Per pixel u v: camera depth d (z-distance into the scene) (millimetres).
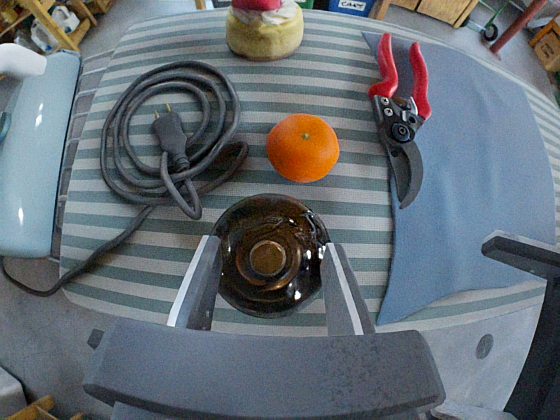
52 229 184
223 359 52
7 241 129
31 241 154
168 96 198
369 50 212
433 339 988
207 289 93
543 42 1245
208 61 205
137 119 195
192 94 199
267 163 189
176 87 196
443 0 1121
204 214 182
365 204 186
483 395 915
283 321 171
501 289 176
